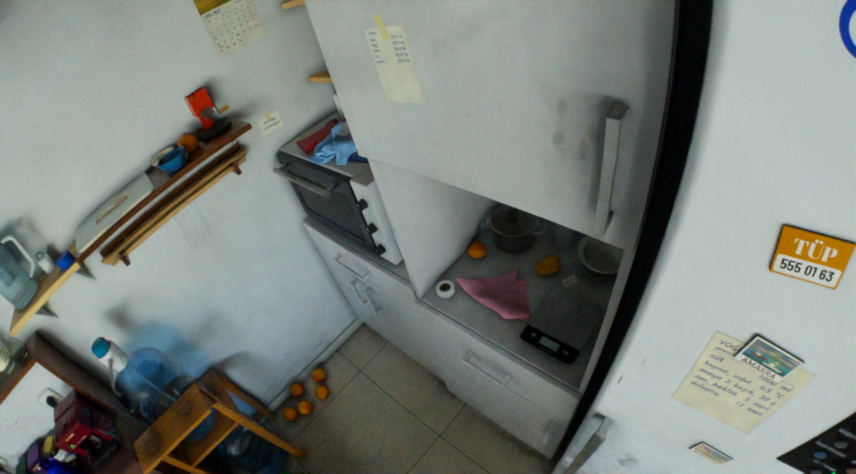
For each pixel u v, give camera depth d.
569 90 0.368
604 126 0.366
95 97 0.815
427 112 0.556
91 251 0.792
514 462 1.469
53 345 0.912
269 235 1.529
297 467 1.647
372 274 1.393
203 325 1.417
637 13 0.258
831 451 0.205
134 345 1.186
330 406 1.870
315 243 1.698
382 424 1.743
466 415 1.686
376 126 0.677
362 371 1.988
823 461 0.218
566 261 1.137
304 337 1.908
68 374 0.890
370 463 1.607
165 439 0.949
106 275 1.031
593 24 0.296
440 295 1.147
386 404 1.818
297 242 1.658
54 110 0.726
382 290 1.440
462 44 0.422
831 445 0.203
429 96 0.528
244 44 1.122
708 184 0.209
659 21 0.248
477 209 1.236
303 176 1.326
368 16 0.489
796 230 0.168
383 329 1.888
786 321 0.207
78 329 0.985
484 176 0.567
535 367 0.930
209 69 1.070
